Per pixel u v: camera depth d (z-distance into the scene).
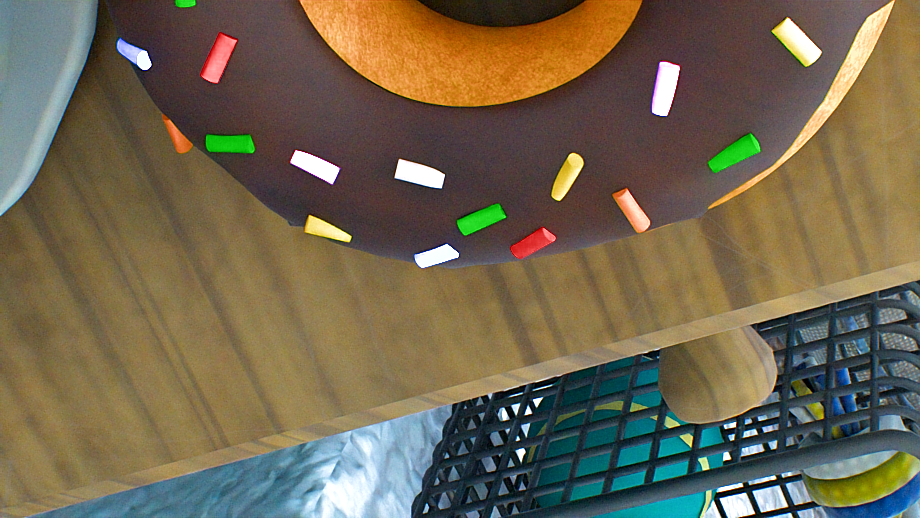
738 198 0.235
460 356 0.260
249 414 0.276
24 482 0.296
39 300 0.274
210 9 0.193
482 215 0.201
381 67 0.206
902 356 0.480
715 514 0.881
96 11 0.237
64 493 0.295
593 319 0.250
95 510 0.559
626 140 0.193
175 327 0.270
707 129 0.190
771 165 0.199
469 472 0.529
